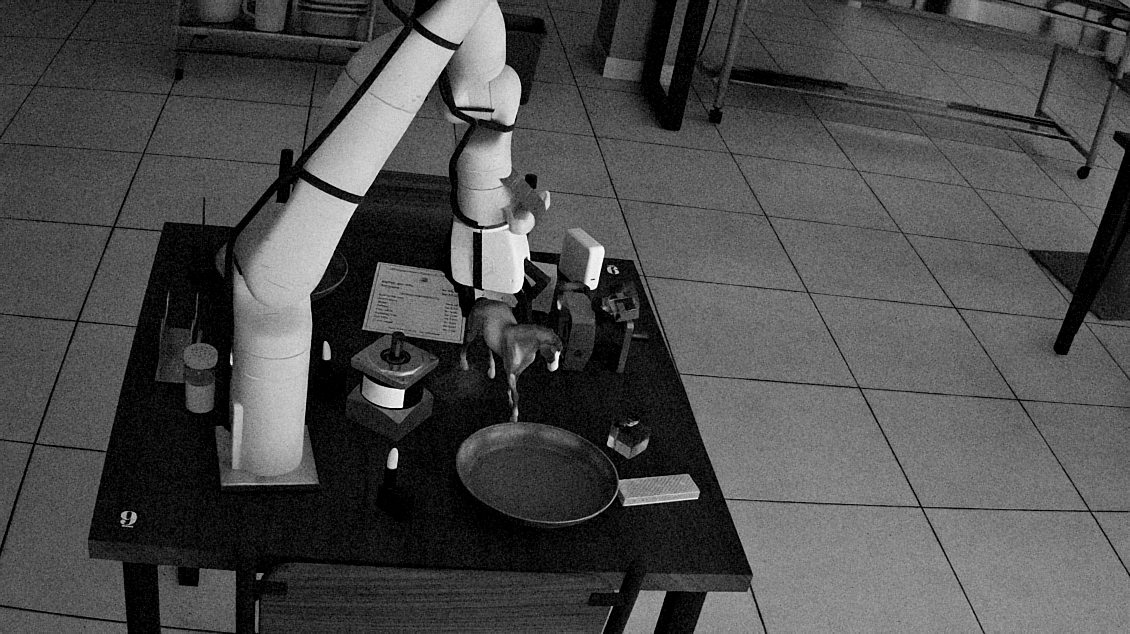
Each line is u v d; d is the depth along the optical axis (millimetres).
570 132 4698
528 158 4426
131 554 1411
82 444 2686
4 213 3490
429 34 1290
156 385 1674
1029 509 3103
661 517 1628
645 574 1396
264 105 4456
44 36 4753
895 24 7054
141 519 1441
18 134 3952
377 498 1542
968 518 3030
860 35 6672
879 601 2708
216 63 4741
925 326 3869
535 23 4866
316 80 4739
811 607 2659
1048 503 3140
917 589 2763
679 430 1805
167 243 2004
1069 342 3852
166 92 4428
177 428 1604
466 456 1640
